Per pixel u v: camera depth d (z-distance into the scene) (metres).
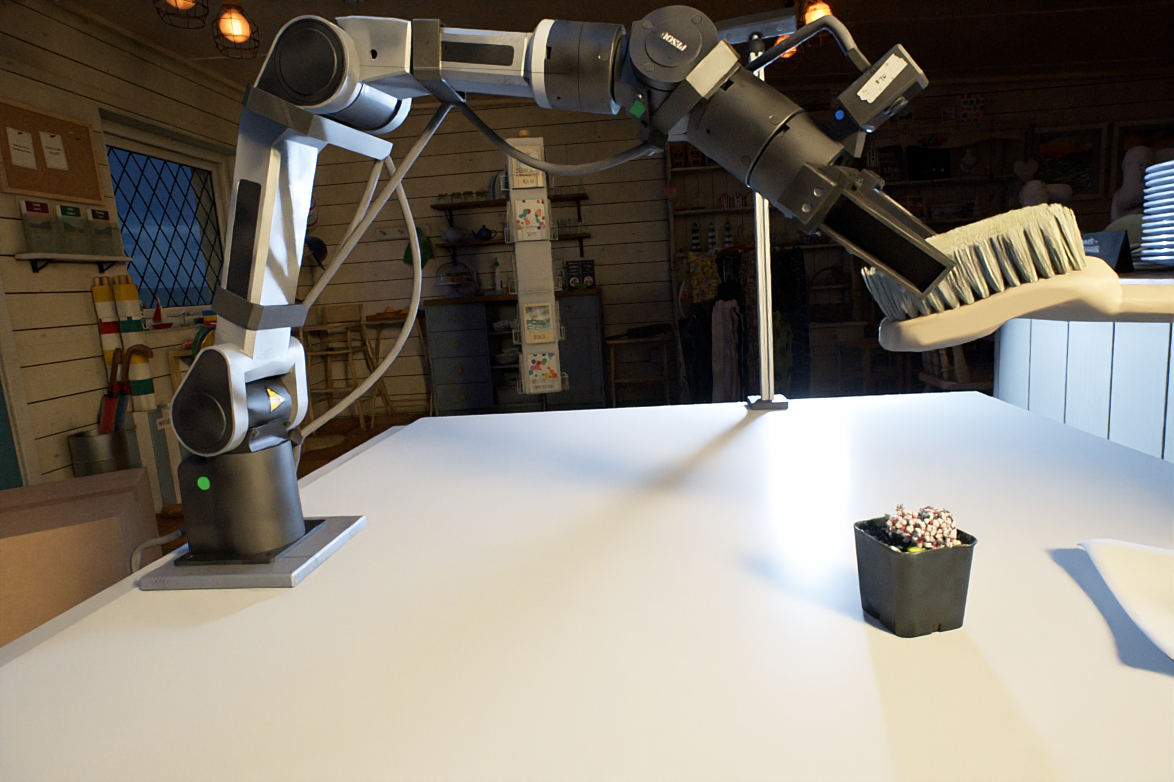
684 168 4.638
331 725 0.343
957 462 0.716
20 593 1.344
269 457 0.547
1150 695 0.326
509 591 0.484
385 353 5.171
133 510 1.579
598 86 0.437
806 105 4.743
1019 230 0.350
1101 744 0.296
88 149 3.025
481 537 0.592
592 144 4.852
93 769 0.323
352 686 0.376
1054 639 0.377
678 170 4.643
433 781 0.299
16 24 2.727
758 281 1.042
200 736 0.341
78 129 2.978
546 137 4.860
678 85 0.414
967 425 0.870
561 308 4.596
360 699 0.364
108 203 3.137
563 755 0.311
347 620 0.454
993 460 0.714
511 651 0.403
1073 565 0.464
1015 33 3.776
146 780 0.312
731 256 3.248
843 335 4.562
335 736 0.334
